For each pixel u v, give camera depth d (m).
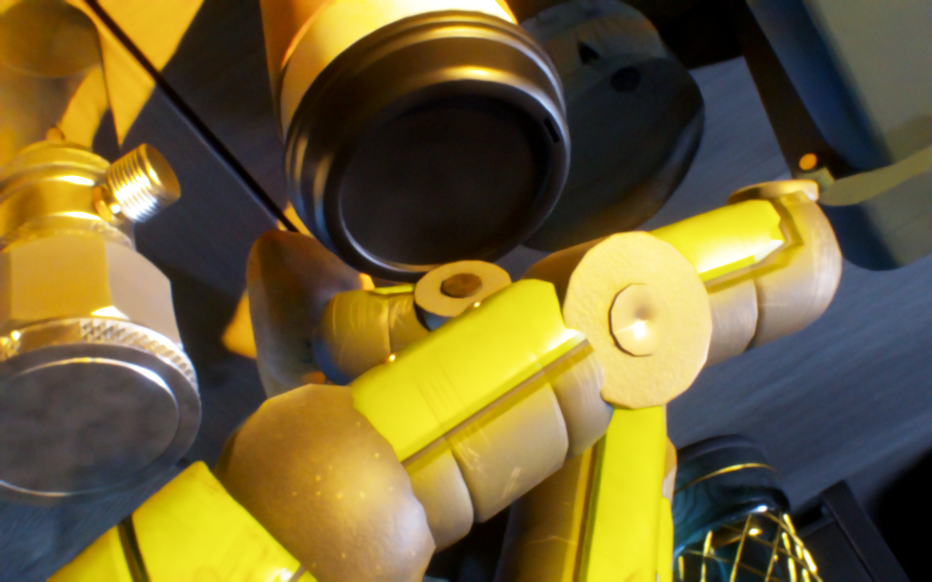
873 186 0.276
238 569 0.080
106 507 1.716
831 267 0.107
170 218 0.329
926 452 2.777
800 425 2.399
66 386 0.184
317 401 0.090
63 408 0.187
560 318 0.095
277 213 0.347
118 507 1.727
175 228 0.333
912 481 2.889
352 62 0.196
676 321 0.099
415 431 0.089
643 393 0.097
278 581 0.081
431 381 0.091
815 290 0.106
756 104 0.388
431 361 0.092
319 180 0.202
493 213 0.226
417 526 0.088
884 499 2.910
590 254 0.096
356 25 0.203
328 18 0.210
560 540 0.098
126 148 0.306
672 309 0.099
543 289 0.096
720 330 0.102
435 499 0.089
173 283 0.349
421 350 0.094
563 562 0.095
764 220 0.105
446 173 0.213
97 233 0.207
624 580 0.095
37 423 0.188
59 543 1.740
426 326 0.139
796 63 0.249
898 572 2.531
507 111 0.205
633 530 0.100
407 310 0.140
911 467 2.814
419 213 0.219
